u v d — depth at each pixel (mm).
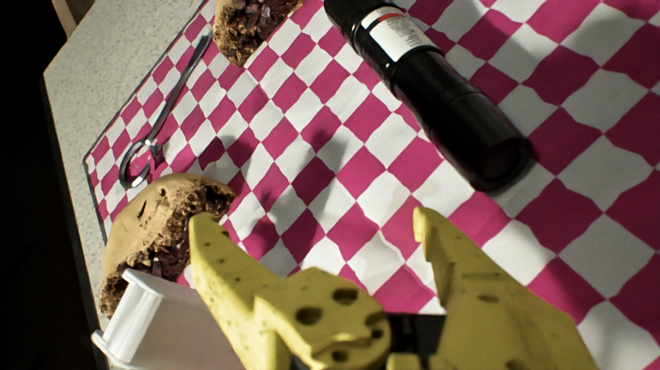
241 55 337
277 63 322
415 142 236
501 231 196
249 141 310
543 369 110
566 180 189
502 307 120
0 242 2853
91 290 358
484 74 227
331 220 248
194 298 215
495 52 228
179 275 303
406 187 230
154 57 430
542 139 200
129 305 204
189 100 369
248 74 337
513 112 212
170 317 206
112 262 293
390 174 238
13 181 3067
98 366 320
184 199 283
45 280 2385
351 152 257
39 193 2781
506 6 234
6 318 2478
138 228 292
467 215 207
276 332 126
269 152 295
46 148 2951
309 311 116
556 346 121
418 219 185
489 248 196
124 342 198
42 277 2413
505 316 118
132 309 202
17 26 4267
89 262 372
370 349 110
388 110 253
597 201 180
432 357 100
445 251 162
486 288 145
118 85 452
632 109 184
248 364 138
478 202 206
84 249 383
